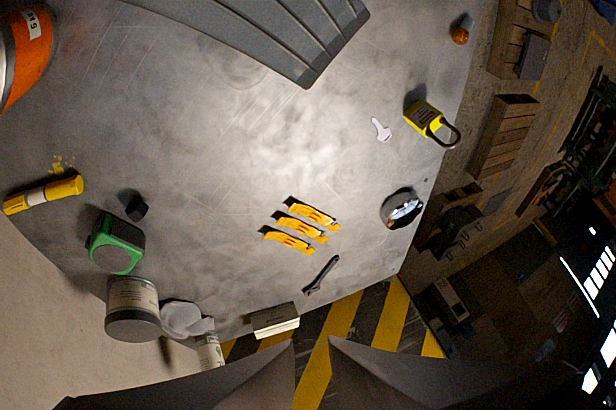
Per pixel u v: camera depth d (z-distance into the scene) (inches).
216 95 8.18
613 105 66.73
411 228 23.81
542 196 152.04
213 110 8.59
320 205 15.78
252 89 8.68
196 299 17.65
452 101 13.32
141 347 17.11
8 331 3.78
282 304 24.43
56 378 6.12
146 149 8.22
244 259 16.57
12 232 5.81
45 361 5.86
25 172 4.82
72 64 3.98
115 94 5.93
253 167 11.57
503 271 205.98
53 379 5.83
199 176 10.51
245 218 13.83
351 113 11.53
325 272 22.40
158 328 12.70
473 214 89.39
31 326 5.80
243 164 11.19
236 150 10.46
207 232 13.27
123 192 8.89
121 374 12.60
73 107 5.08
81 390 7.71
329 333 31.20
